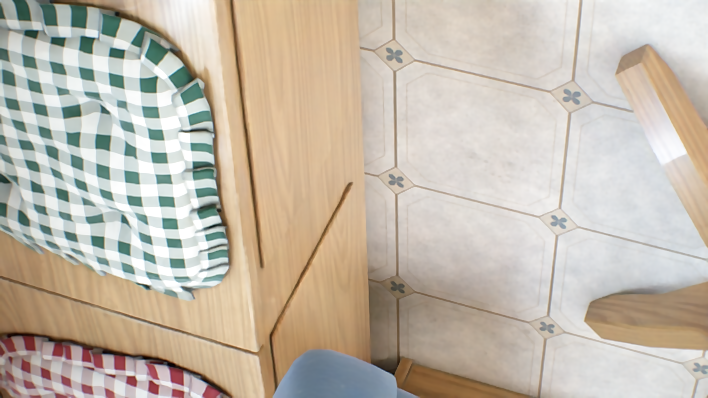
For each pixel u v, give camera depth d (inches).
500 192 77.28
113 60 51.43
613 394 86.23
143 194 55.74
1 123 56.16
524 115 72.66
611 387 85.81
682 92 66.91
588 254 78.26
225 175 55.39
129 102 52.43
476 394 89.39
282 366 69.54
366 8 71.33
